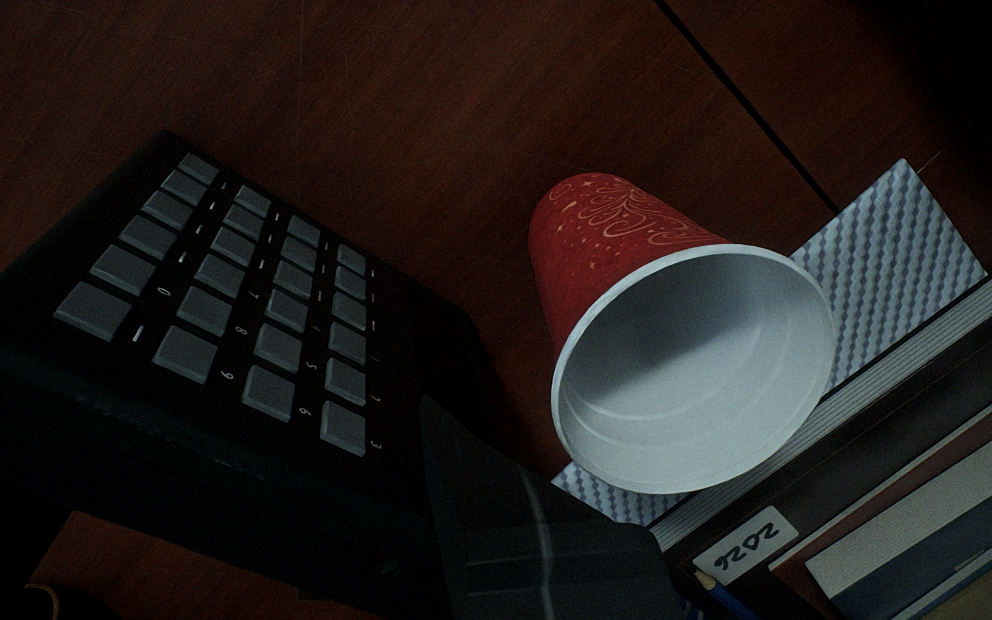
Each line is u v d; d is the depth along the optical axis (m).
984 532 0.333
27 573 0.142
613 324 0.263
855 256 0.304
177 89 0.227
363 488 0.147
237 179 0.233
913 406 0.325
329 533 0.144
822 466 0.334
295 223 0.232
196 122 0.232
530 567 0.094
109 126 0.228
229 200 0.216
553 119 0.254
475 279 0.279
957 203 0.304
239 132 0.236
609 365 0.242
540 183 0.264
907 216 0.299
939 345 0.318
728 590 0.361
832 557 0.350
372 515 0.145
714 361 0.226
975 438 0.336
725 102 0.263
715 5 0.245
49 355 0.119
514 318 0.291
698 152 0.270
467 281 0.279
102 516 0.133
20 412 0.119
